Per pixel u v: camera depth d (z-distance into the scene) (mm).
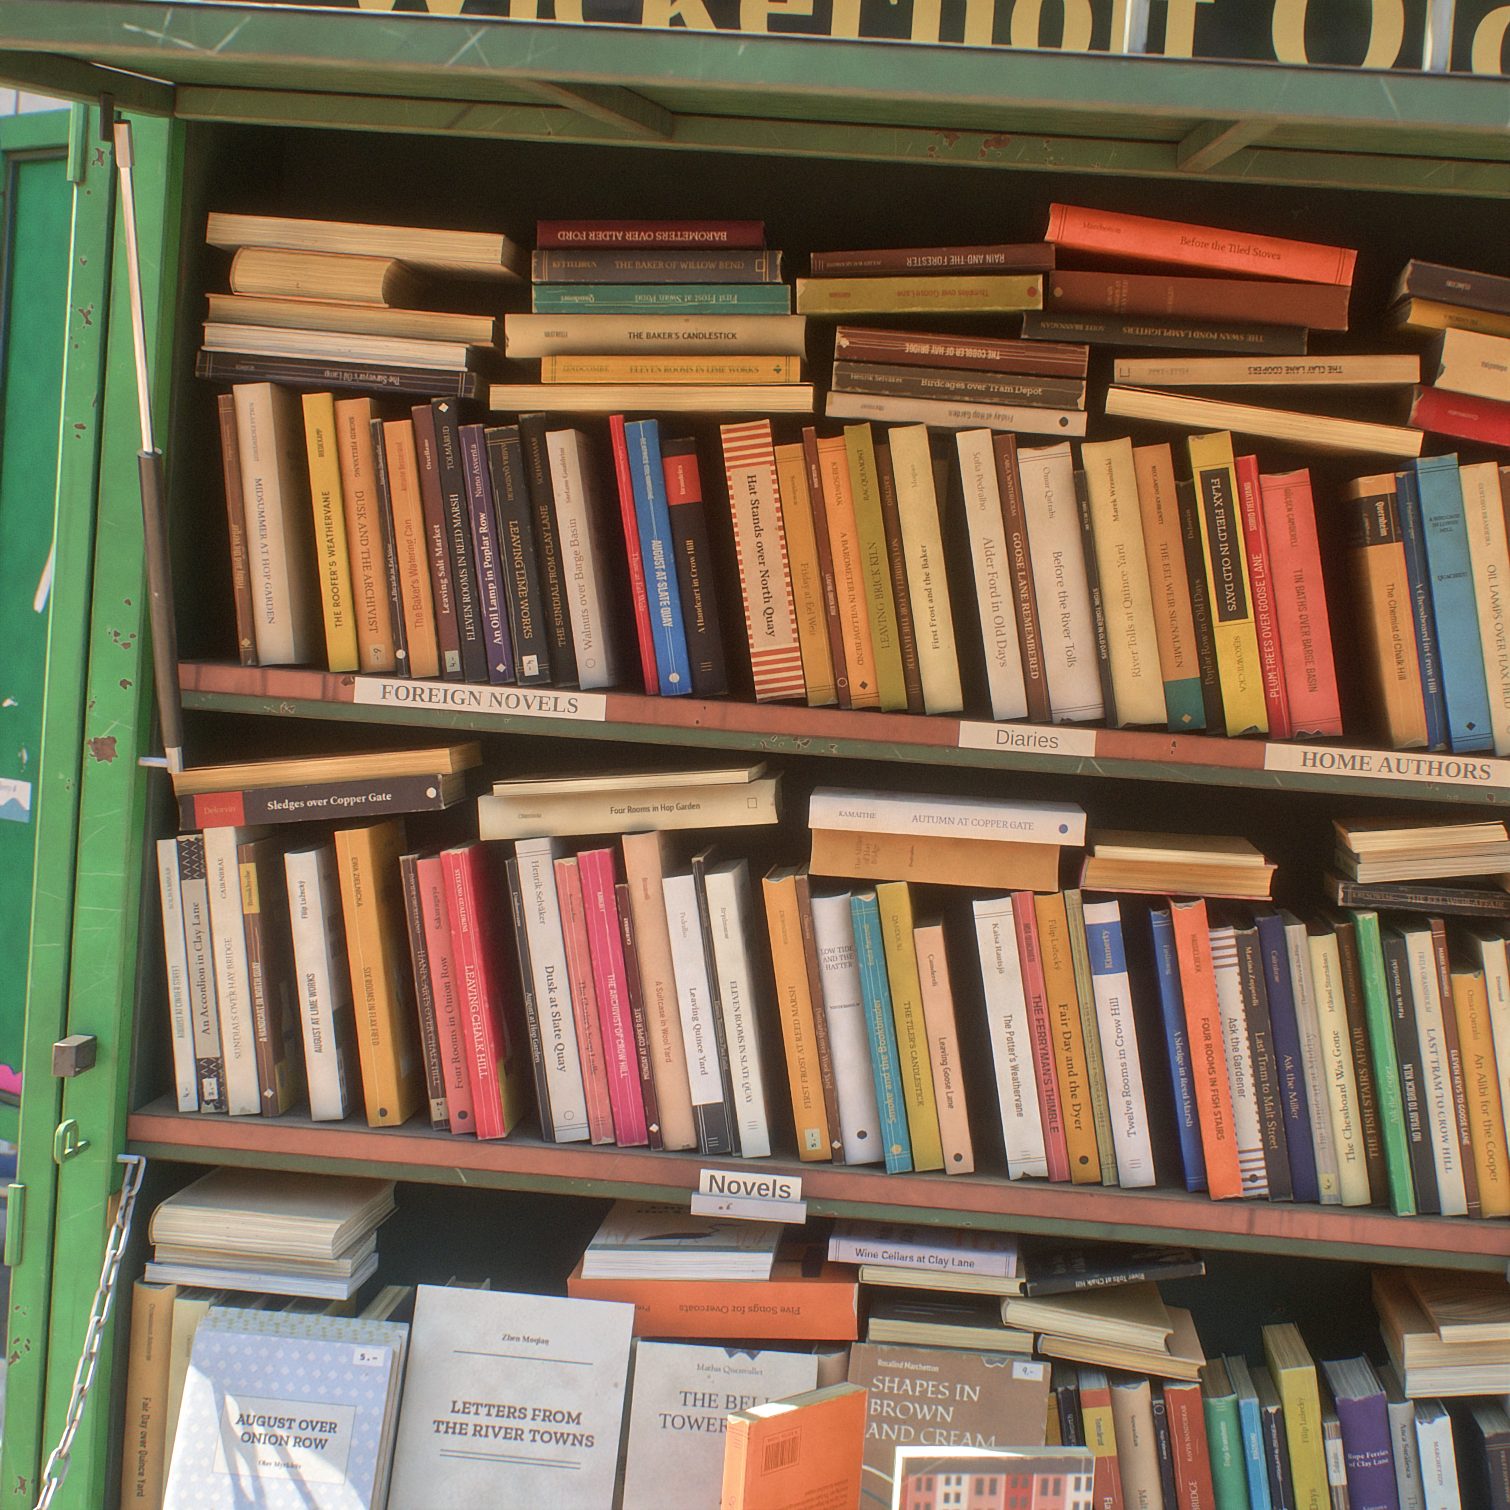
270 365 2341
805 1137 2322
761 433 2292
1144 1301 2395
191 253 2325
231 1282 2369
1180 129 2009
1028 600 2289
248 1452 2244
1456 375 2254
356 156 2591
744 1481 2077
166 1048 2424
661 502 2299
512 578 2311
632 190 2574
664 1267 2343
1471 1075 2282
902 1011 2315
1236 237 2264
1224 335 2269
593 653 2312
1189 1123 2309
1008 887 2306
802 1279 2345
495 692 2299
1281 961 2290
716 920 2319
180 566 2360
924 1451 2060
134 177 2267
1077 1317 2317
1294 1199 2299
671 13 2242
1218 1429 2313
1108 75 1428
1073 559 2280
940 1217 2295
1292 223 2534
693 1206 2277
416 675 2320
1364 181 2151
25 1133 2313
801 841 2588
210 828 2346
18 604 3958
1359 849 2265
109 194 2276
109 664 2285
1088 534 2276
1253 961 2289
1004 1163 2382
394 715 2309
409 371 2330
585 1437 2288
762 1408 2113
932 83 1435
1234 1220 2276
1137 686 2277
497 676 2316
